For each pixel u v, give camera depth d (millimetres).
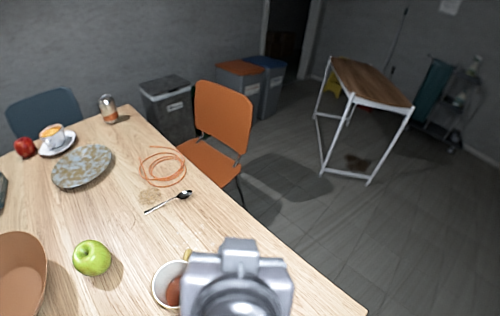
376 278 1069
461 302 905
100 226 461
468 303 892
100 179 574
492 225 1334
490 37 1554
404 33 2251
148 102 1458
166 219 498
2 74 829
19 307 281
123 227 467
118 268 392
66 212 475
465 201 1548
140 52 1422
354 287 1033
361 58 2828
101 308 327
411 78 2452
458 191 1645
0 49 762
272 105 2287
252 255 162
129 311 333
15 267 335
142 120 833
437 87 1936
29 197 491
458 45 1854
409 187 1657
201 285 148
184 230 480
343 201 1509
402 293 991
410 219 1396
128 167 622
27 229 417
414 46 2239
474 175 1851
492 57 1626
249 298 129
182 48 1656
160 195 552
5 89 876
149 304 349
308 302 373
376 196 1562
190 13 1524
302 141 2061
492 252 1140
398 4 2122
